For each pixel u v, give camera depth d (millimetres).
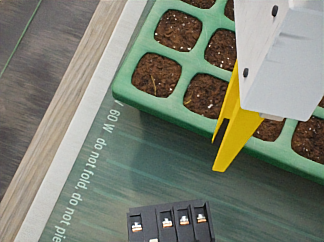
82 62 751
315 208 660
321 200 664
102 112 694
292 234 648
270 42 324
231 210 655
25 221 647
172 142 683
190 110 636
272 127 632
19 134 1537
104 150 676
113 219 647
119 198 656
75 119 694
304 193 666
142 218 562
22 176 692
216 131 479
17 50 1630
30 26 1660
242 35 388
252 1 379
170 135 687
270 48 324
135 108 698
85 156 673
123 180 664
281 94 348
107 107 697
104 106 697
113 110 696
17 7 1680
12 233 667
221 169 468
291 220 654
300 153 622
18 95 1578
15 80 1594
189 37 669
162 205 584
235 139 434
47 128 716
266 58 329
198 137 687
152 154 677
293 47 321
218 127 475
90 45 761
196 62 654
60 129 716
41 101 1575
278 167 677
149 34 665
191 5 684
